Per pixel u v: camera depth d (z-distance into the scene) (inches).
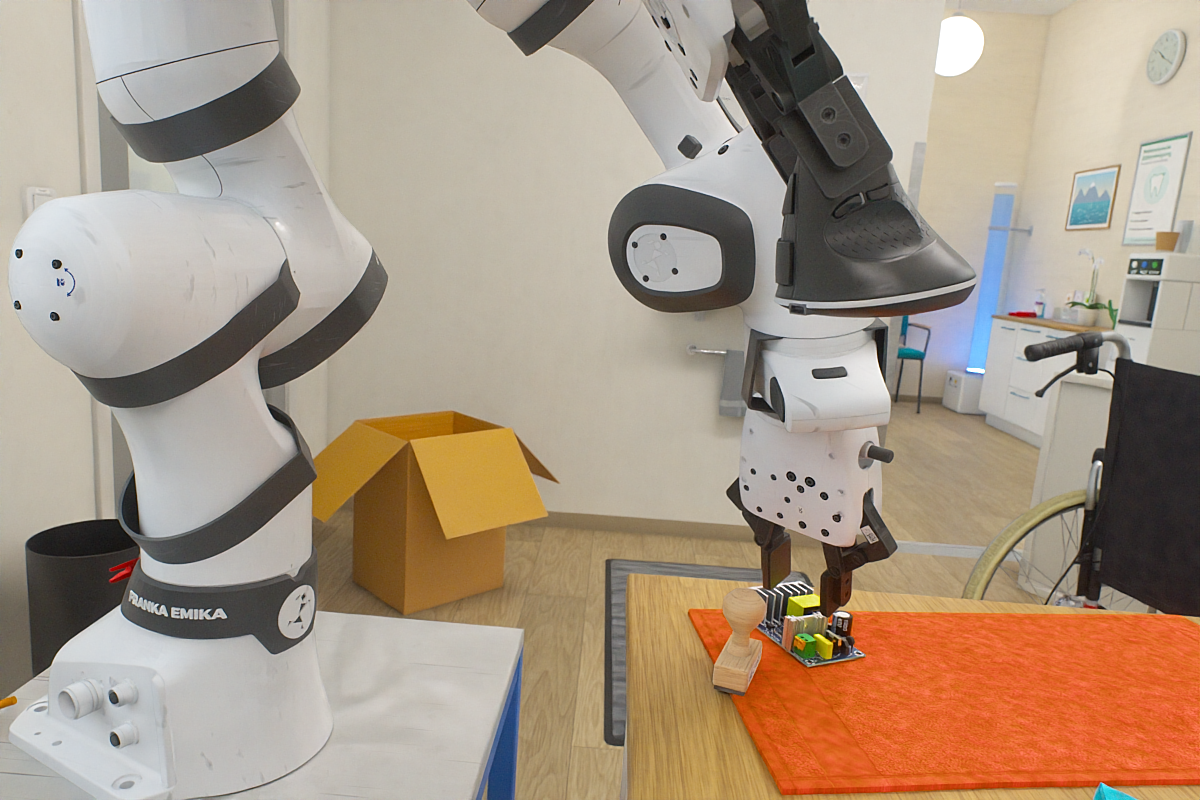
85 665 22.28
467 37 111.57
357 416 121.61
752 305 21.27
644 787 18.97
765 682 23.78
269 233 20.59
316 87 108.99
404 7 111.08
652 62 23.86
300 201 21.63
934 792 19.57
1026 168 253.78
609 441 121.32
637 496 122.75
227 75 19.54
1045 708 23.49
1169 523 61.97
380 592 94.36
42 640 55.63
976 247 258.69
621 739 70.57
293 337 21.85
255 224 20.36
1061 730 22.39
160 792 20.82
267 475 21.09
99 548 61.91
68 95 61.48
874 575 113.18
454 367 119.89
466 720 25.51
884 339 21.23
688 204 20.47
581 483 122.61
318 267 21.79
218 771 21.39
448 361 119.76
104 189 66.58
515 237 116.27
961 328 263.40
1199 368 165.54
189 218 18.55
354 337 119.46
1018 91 250.00
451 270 117.34
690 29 13.13
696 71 14.52
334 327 22.74
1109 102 212.46
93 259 16.80
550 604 96.57
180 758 21.00
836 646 25.47
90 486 67.45
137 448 20.26
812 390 19.92
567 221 115.68
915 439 208.40
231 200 20.99
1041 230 241.84
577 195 114.99
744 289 20.70
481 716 25.78
